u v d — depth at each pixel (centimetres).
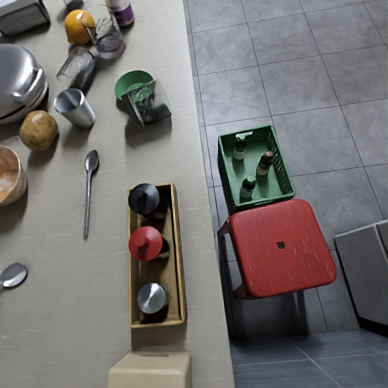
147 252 37.4
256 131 124.5
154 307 36.2
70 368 42.2
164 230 48.2
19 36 73.8
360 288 96.3
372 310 90.6
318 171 126.0
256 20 166.9
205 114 145.4
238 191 126.2
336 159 127.2
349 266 102.1
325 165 126.7
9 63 57.2
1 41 74.0
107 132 58.3
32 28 74.5
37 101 60.2
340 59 148.4
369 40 150.9
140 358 38.0
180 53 64.3
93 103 61.8
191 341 41.7
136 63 64.8
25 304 46.7
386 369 61.6
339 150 128.7
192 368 40.3
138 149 55.7
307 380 60.3
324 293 107.1
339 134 131.8
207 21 171.7
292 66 150.5
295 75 147.9
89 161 55.7
